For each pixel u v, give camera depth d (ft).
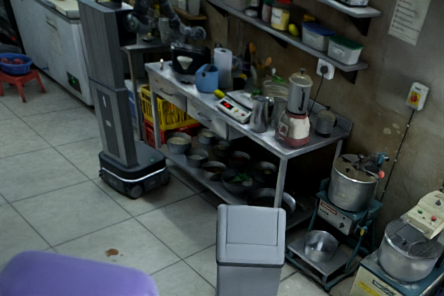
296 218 10.466
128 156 9.931
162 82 9.780
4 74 12.259
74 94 13.150
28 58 12.558
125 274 3.840
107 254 9.092
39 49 13.247
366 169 9.205
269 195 10.874
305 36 8.816
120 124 9.290
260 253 6.876
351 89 9.110
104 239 9.388
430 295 9.419
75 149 11.561
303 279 9.865
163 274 9.034
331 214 9.234
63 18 11.376
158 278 8.924
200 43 11.479
